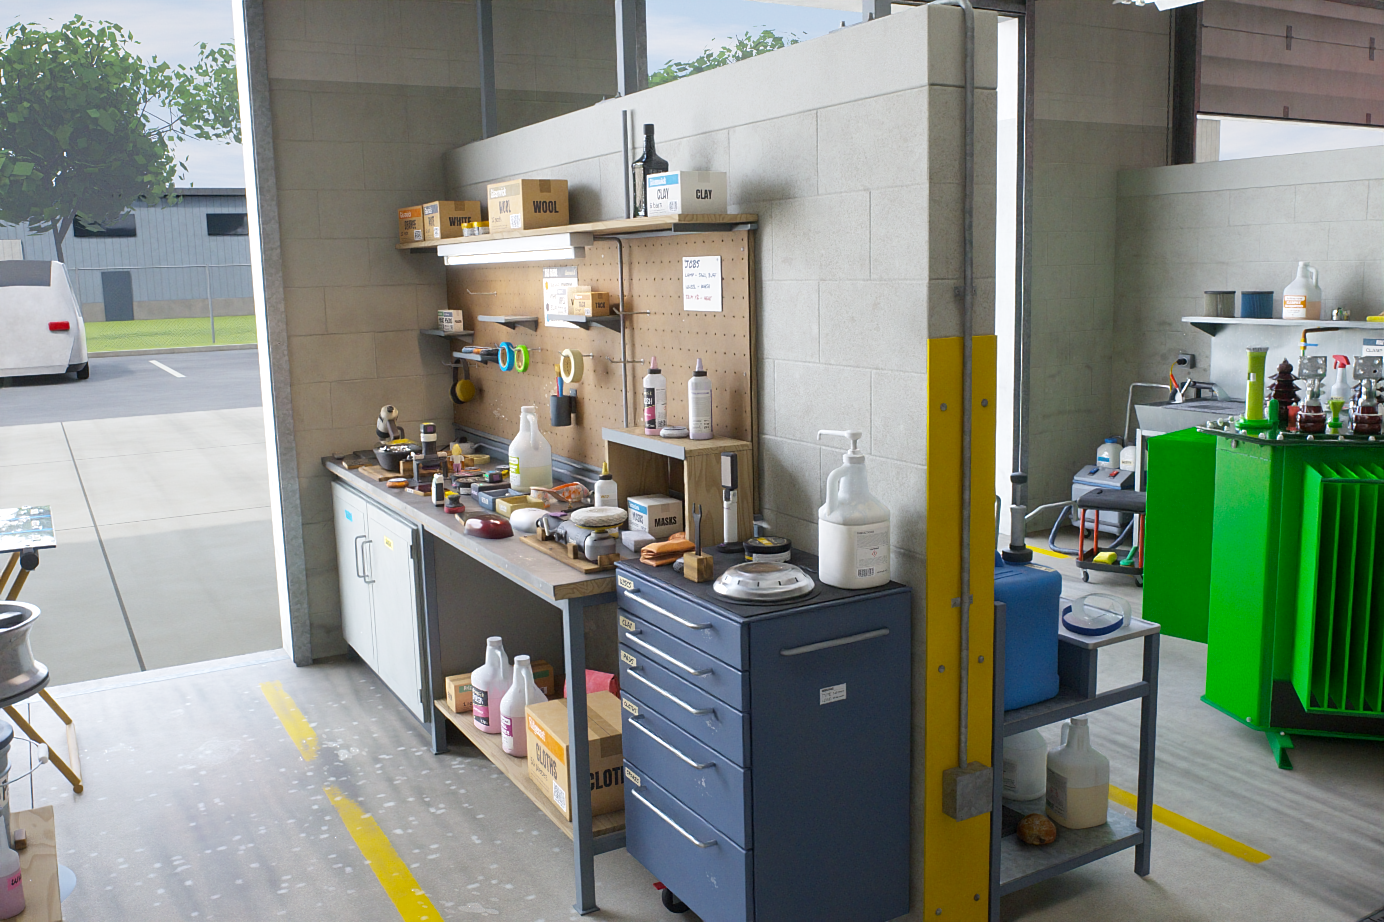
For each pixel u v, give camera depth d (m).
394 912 3.140
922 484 2.641
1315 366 3.865
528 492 4.188
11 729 2.513
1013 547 3.053
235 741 4.333
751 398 3.187
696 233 3.340
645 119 3.588
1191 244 6.938
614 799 3.254
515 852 3.455
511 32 5.348
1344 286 6.152
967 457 2.644
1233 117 7.755
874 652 2.642
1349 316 5.948
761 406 3.186
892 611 2.653
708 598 2.607
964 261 2.585
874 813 2.702
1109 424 7.599
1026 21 6.750
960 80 2.532
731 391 3.261
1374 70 8.428
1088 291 7.358
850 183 2.756
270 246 4.885
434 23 5.172
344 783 3.954
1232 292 6.515
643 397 3.726
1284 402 4.192
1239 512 4.027
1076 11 7.026
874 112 2.655
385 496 4.257
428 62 5.181
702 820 2.696
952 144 2.544
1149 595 4.485
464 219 4.700
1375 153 5.936
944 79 2.511
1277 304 6.497
